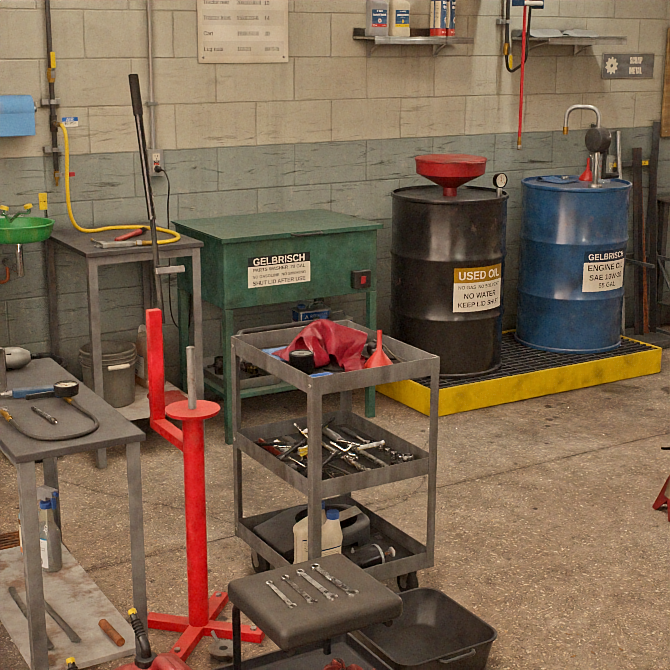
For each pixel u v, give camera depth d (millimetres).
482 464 4709
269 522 3712
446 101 5839
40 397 3012
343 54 5472
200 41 5080
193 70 5099
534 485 4490
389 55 5605
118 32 4886
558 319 5854
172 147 5128
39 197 4700
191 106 5131
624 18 6333
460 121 5911
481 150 6022
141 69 4974
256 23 5199
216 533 4044
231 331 4808
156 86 5026
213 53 5124
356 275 5026
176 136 5126
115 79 4924
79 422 2838
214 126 5210
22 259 4638
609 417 5297
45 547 3281
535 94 6126
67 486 4458
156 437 5009
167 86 5052
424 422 5220
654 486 4483
